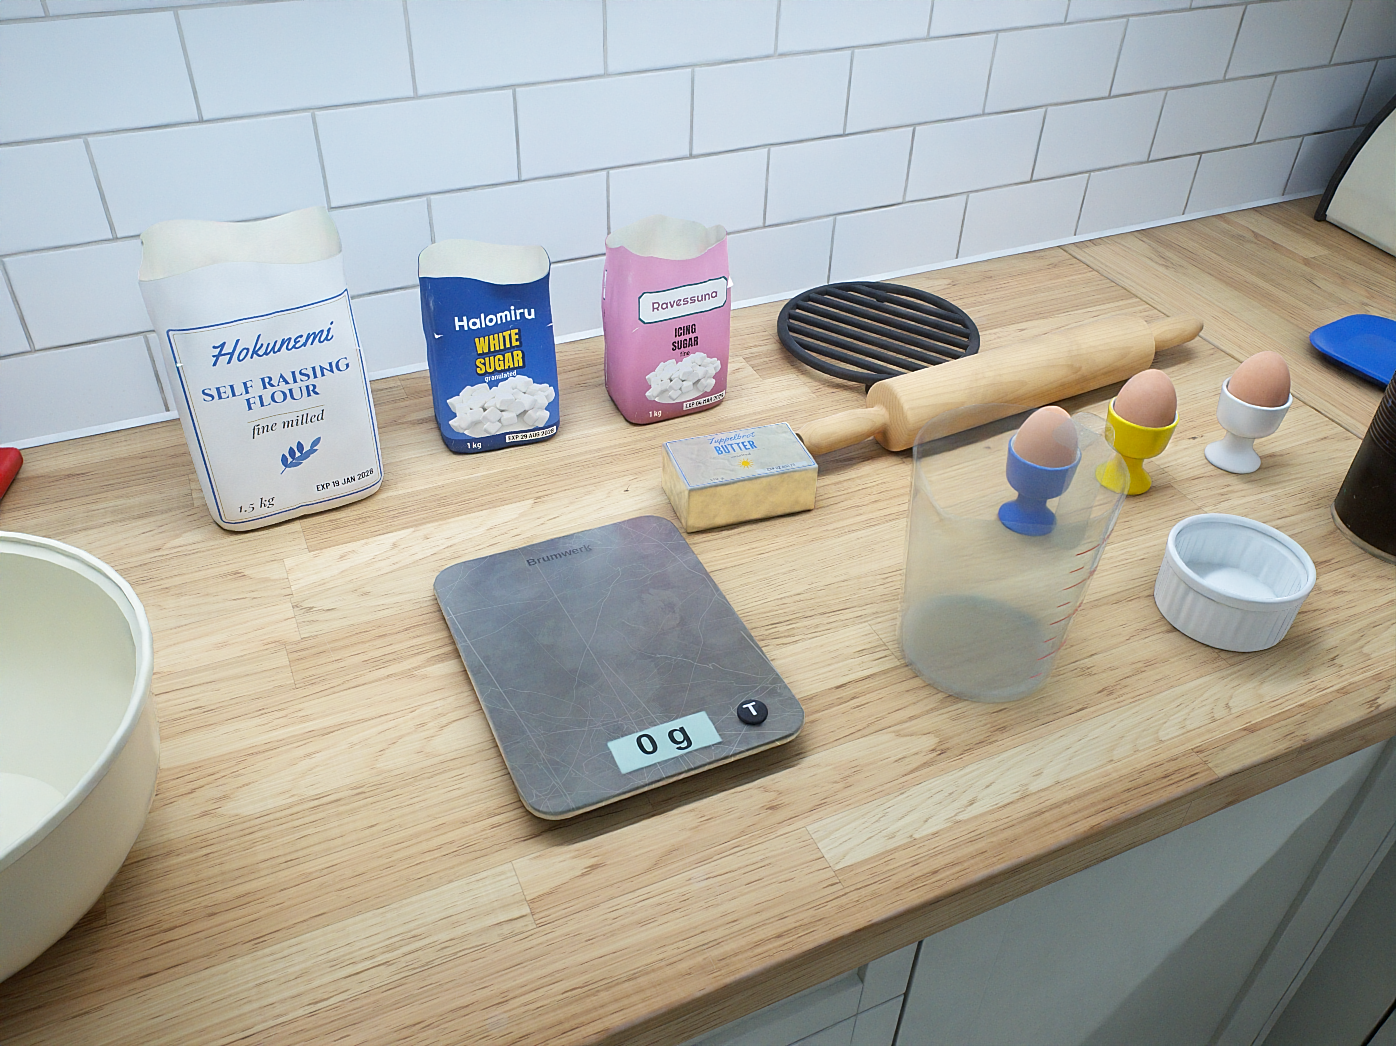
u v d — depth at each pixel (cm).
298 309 73.2
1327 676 72.7
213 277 69.5
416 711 68.3
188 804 62.6
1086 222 121.8
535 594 74.0
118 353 87.1
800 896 59.2
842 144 103.4
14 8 72.0
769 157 101.0
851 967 60.0
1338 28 121.0
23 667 64.0
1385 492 80.0
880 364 97.9
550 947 56.5
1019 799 64.4
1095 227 122.8
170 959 55.5
